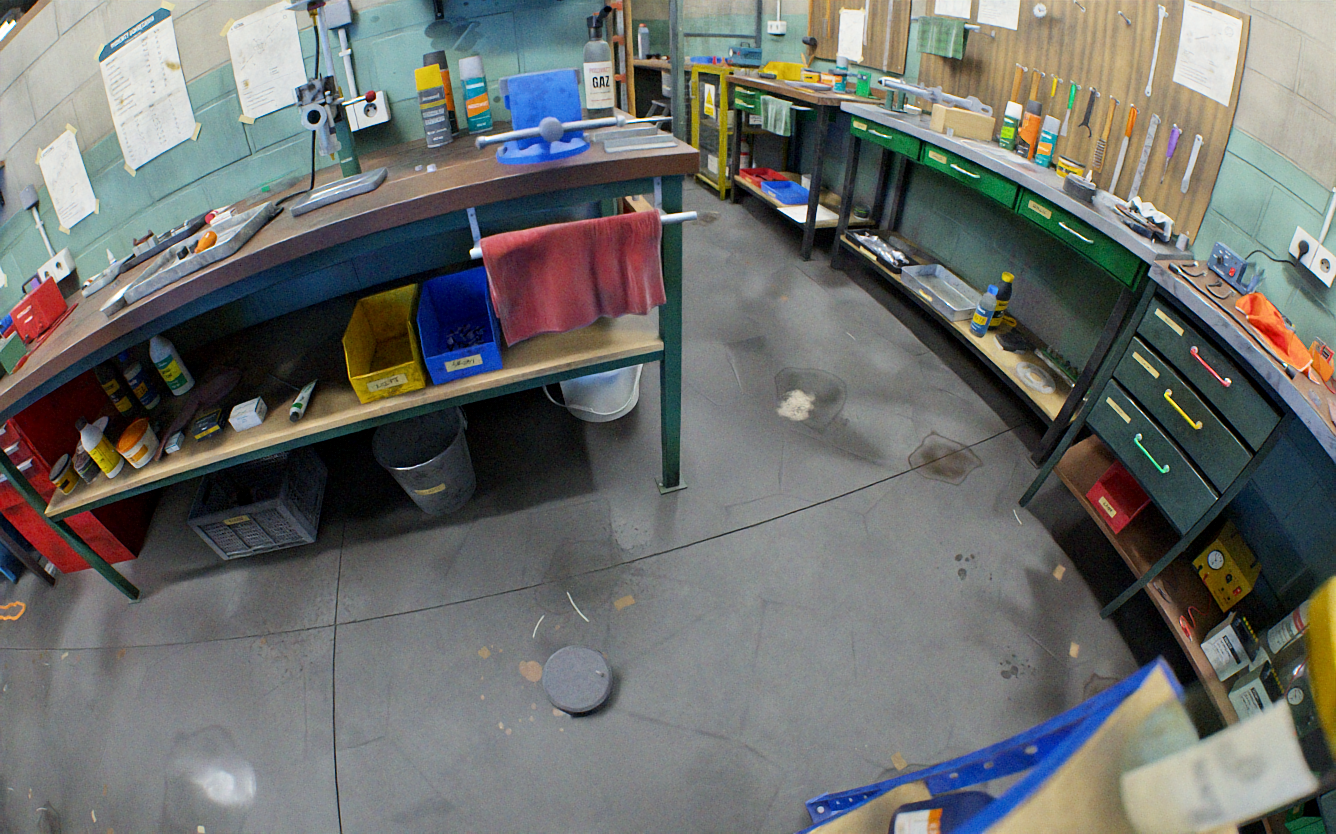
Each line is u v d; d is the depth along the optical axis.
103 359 0.564
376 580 1.154
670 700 0.947
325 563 1.183
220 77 0.733
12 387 0.425
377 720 0.882
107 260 0.846
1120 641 0.859
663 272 0.901
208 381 0.942
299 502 1.199
